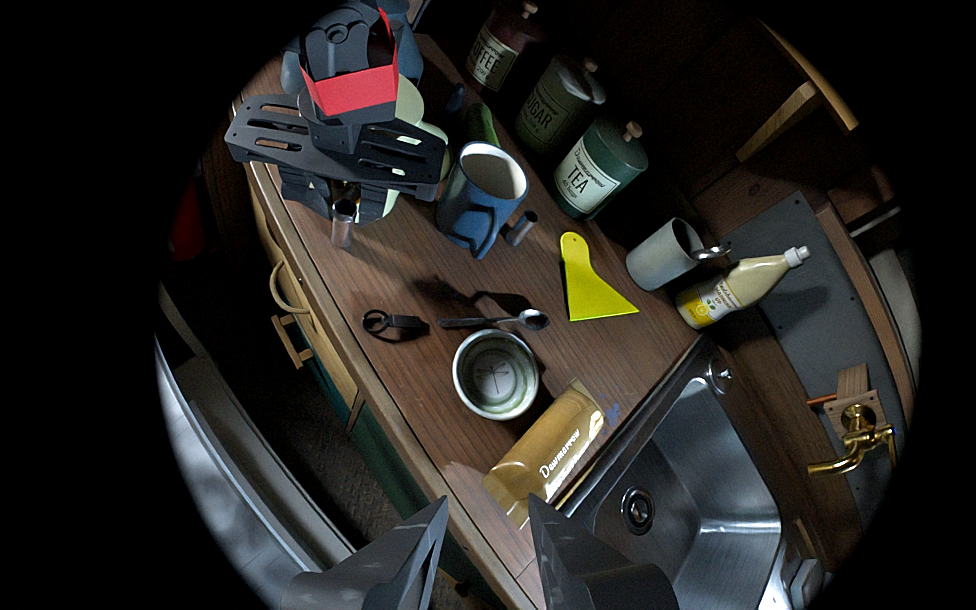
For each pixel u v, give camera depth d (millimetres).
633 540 576
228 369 892
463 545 299
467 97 512
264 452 768
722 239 596
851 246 409
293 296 626
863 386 457
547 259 470
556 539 99
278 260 597
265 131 188
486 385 341
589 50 599
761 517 588
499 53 470
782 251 535
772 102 452
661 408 481
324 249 310
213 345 887
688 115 544
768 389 633
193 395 713
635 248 560
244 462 734
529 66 508
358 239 332
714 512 662
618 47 563
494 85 516
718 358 619
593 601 65
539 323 415
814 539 607
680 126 561
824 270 501
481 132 433
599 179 468
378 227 349
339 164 206
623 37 549
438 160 237
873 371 498
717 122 519
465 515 293
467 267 392
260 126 199
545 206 510
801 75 380
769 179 505
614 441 412
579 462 377
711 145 542
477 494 305
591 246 535
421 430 300
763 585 476
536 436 308
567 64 462
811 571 519
